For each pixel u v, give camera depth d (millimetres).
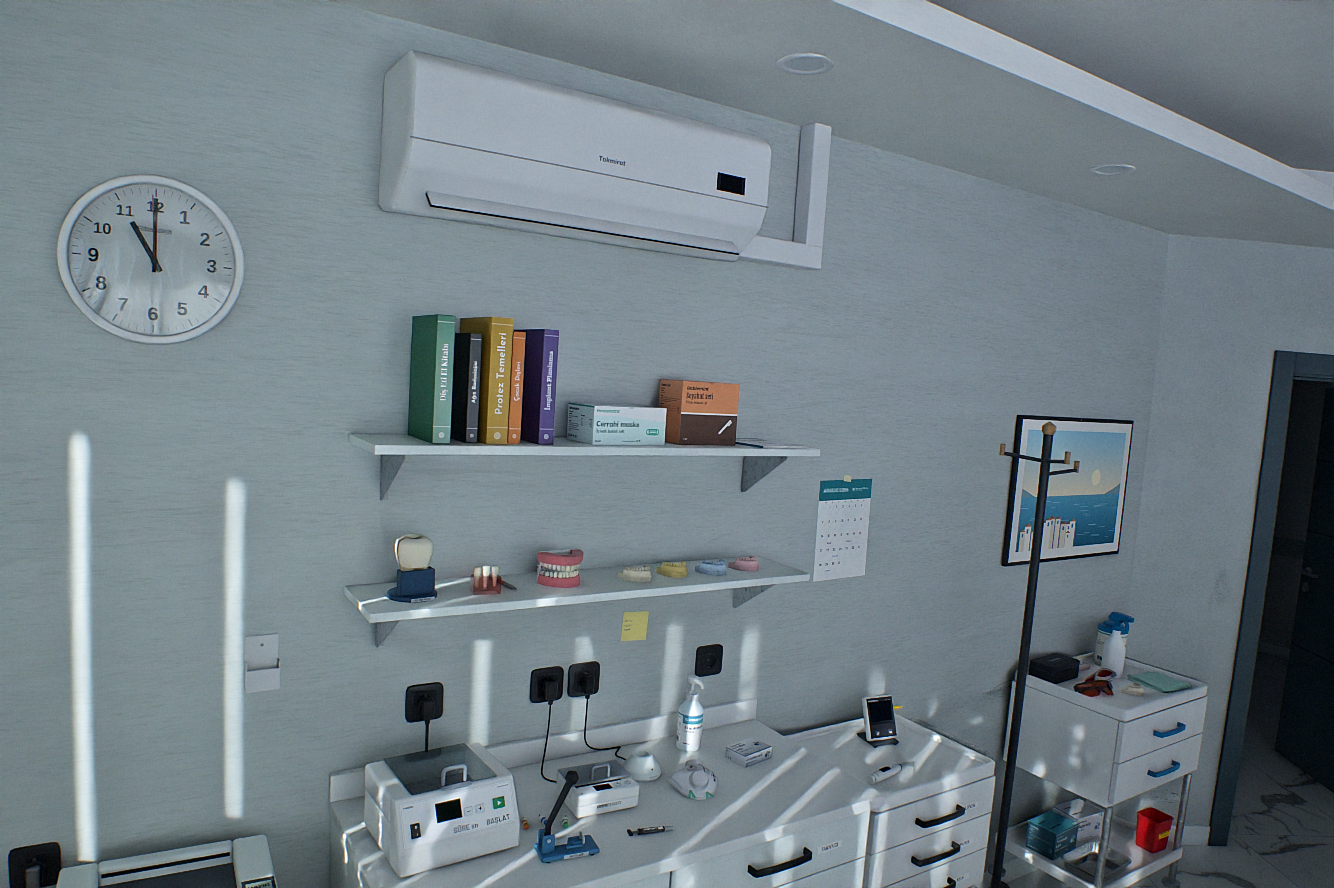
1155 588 3480
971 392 2803
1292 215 2858
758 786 2030
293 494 1729
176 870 1601
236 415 1656
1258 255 3353
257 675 1703
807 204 2280
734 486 2325
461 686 1970
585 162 1768
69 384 1502
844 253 2441
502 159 1678
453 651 1950
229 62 1577
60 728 1550
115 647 1586
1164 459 3431
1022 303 2895
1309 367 3376
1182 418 3415
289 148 1650
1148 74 2250
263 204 1638
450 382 1680
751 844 1811
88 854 1595
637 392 2131
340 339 1744
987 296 2794
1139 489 3432
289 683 1764
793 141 2300
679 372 2190
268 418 1687
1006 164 2533
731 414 2093
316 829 1826
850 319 2482
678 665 2293
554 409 1817
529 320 1958
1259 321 3377
